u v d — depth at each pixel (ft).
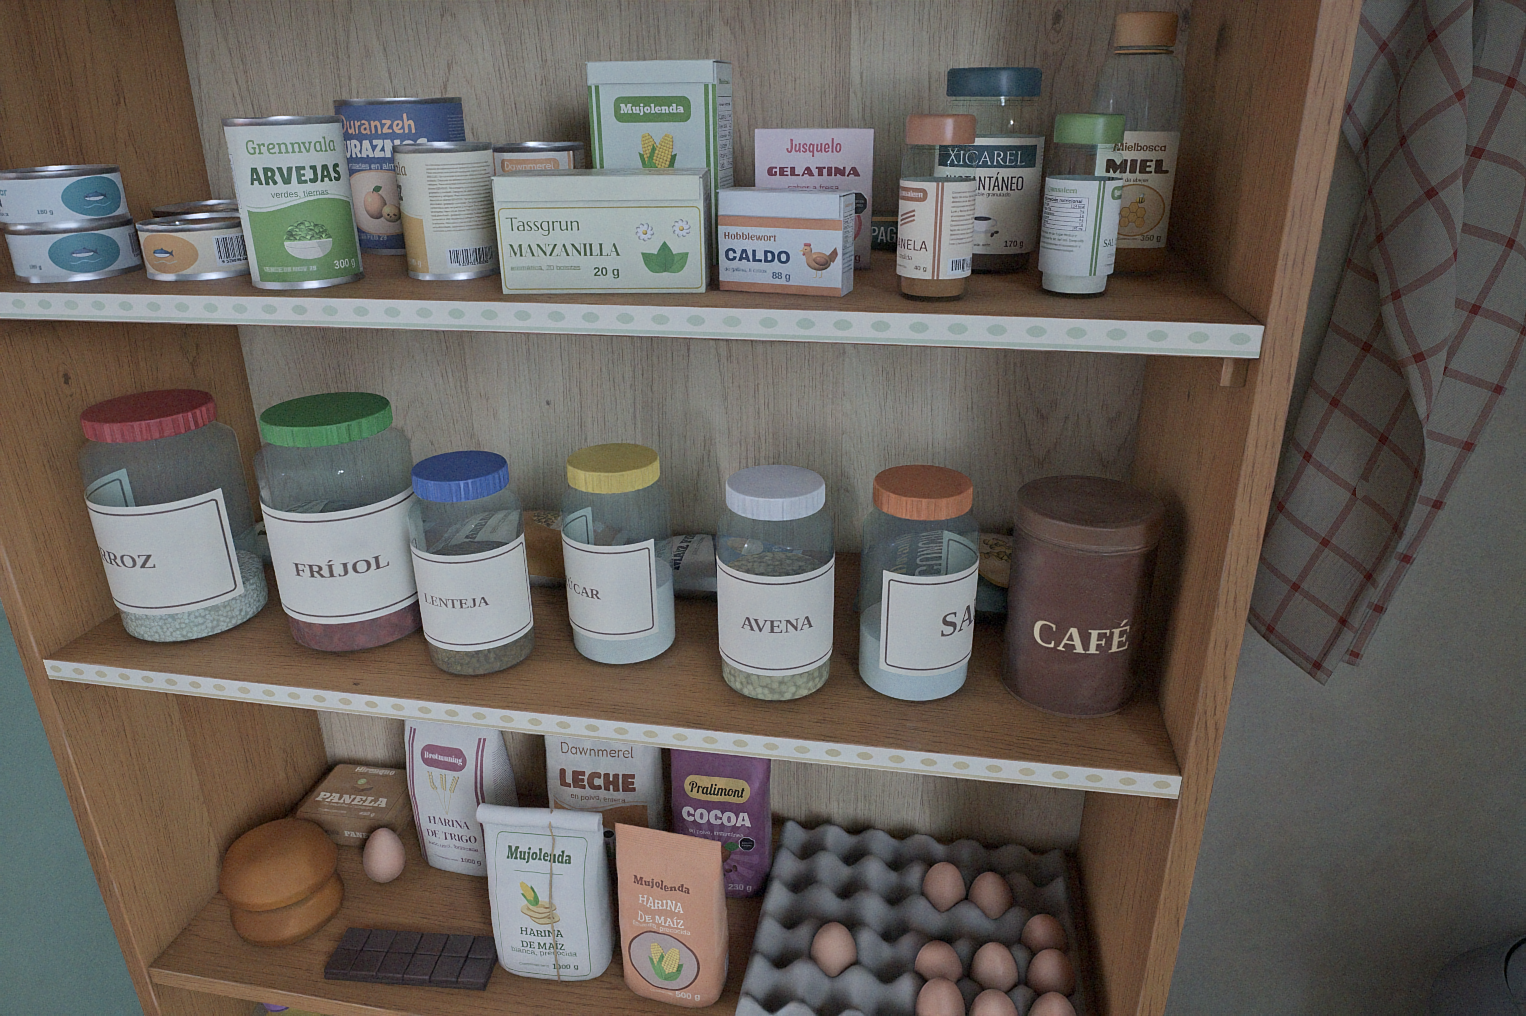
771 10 2.689
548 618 2.858
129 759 2.983
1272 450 1.869
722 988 2.988
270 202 2.139
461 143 2.374
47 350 2.618
